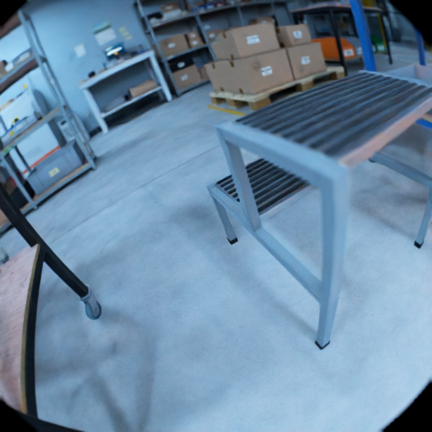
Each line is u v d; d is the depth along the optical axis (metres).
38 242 0.590
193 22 3.430
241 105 2.044
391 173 0.822
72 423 0.452
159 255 0.939
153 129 2.444
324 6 1.605
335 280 0.299
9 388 0.232
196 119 2.181
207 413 0.442
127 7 2.867
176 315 0.704
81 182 2.011
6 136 1.606
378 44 2.046
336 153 0.230
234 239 0.846
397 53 2.917
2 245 1.741
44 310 0.892
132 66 3.475
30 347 0.330
